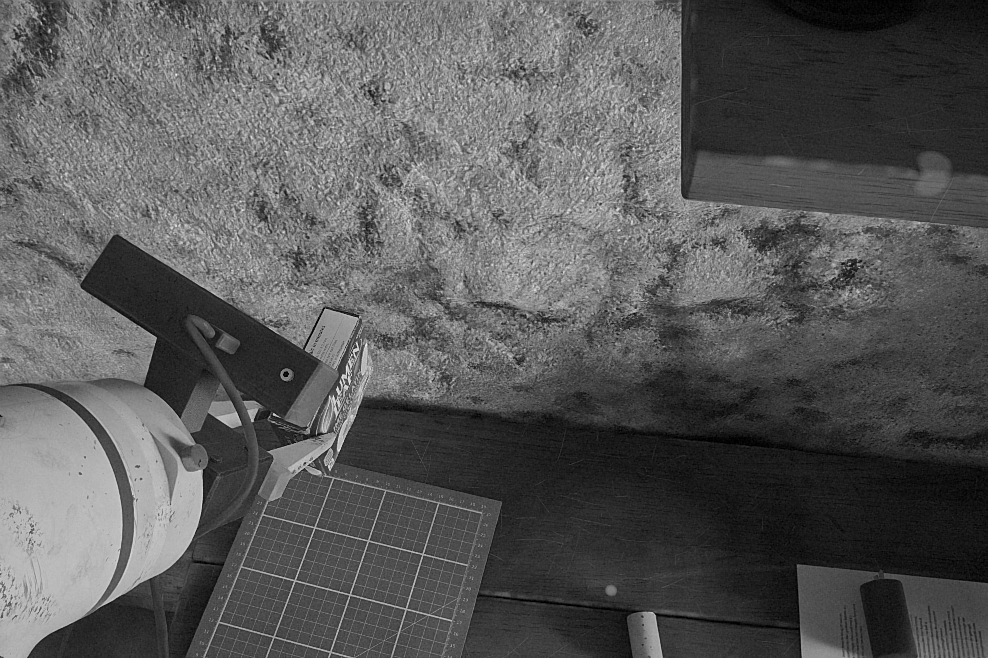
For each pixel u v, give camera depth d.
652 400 0.869
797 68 0.344
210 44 0.577
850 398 0.834
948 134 0.326
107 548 0.356
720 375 0.825
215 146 0.656
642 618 0.779
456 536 0.839
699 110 0.331
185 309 0.427
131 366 0.937
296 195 0.694
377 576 0.818
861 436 0.885
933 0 0.367
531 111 0.601
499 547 0.837
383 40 0.562
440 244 0.723
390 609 0.802
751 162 0.321
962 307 0.706
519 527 0.848
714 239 0.681
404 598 0.807
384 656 0.780
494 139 0.621
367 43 0.565
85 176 0.694
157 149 0.667
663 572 0.825
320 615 0.799
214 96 0.611
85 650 1.616
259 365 0.416
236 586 0.812
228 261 0.764
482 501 0.857
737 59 0.346
